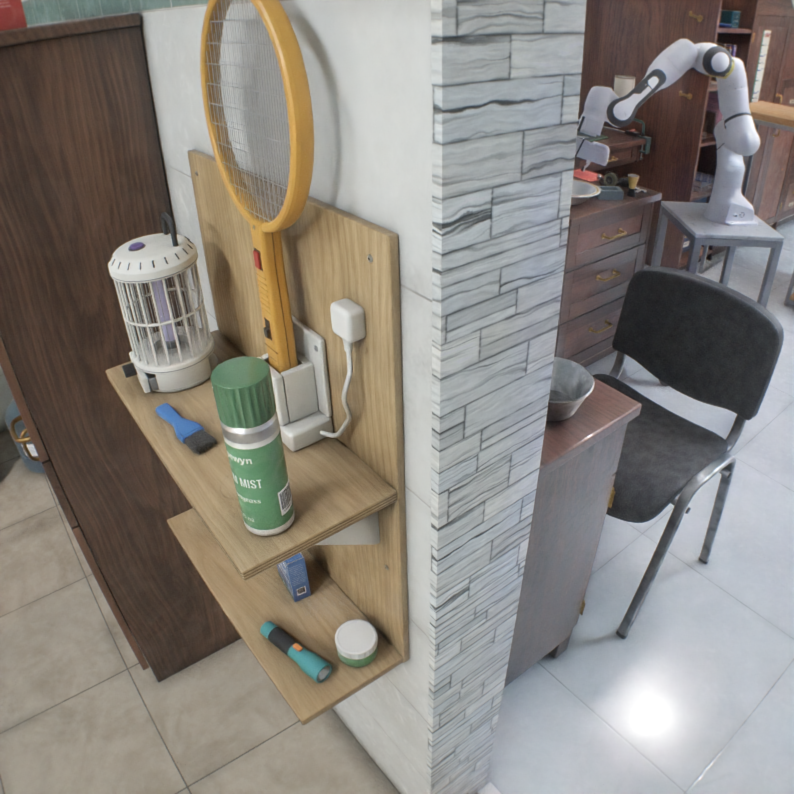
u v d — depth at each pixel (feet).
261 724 4.902
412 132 1.640
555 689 5.106
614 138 10.887
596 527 4.487
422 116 1.584
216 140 2.259
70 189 3.121
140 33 2.962
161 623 4.914
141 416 2.832
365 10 1.589
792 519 6.543
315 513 2.319
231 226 2.790
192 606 5.046
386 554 2.725
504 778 4.487
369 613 3.201
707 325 5.374
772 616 5.528
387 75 1.627
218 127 2.249
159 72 2.976
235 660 5.410
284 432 2.576
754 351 5.007
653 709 4.877
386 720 3.889
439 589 2.550
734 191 7.549
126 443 4.027
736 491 6.964
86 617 5.747
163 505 4.429
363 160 1.866
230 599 3.350
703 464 4.995
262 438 1.989
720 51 6.453
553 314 2.176
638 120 10.861
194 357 2.954
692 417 8.147
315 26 1.795
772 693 4.875
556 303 2.158
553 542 4.134
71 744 4.670
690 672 5.132
